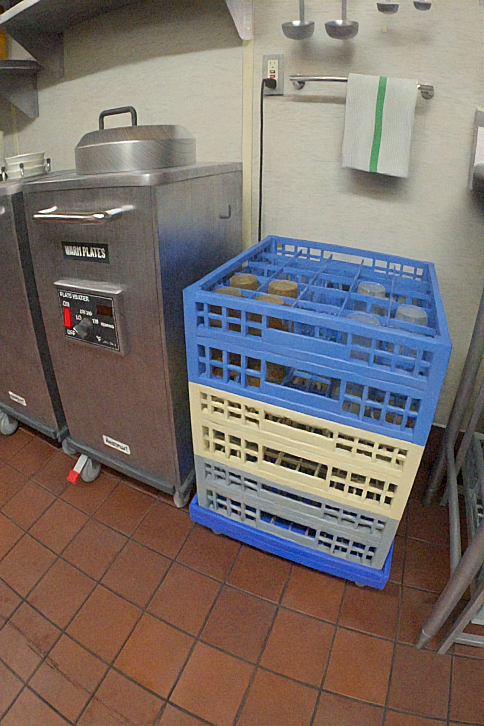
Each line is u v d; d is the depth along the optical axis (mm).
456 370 1114
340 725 621
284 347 668
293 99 980
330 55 886
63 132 1316
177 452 943
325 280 982
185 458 993
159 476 1014
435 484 1062
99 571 923
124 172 742
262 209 1161
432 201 949
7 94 1167
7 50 1239
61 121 1298
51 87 1247
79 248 795
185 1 945
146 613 839
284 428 744
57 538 994
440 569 925
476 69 748
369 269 1020
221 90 1042
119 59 1105
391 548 833
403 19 767
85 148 749
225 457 846
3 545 943
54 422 1144
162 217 704
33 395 1135
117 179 680
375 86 817
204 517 942
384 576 774
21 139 1412
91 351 917
